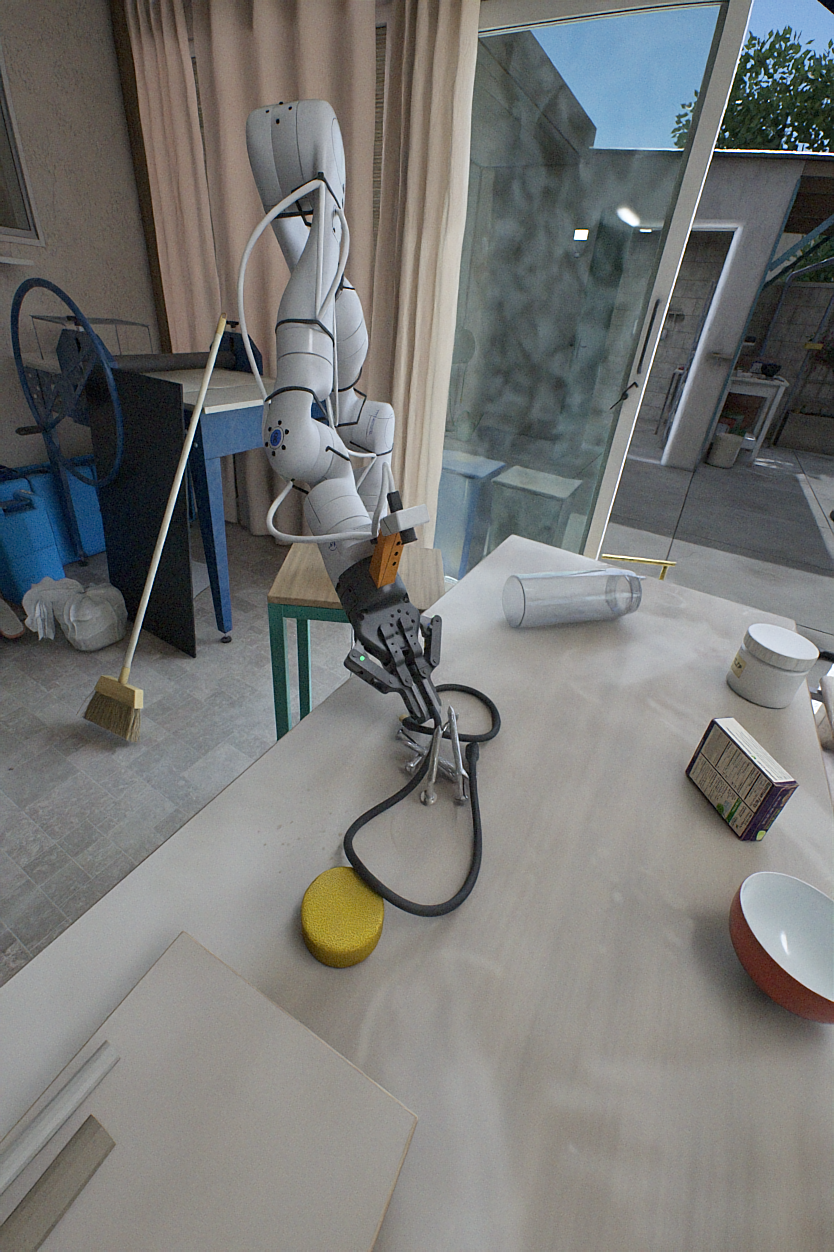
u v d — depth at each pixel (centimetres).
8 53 210.7
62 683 188.9
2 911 121.2
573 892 42.7
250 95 212.7
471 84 166.8
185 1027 31.7
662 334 774.7
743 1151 30.1
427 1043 33.1
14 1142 26.5
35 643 207.4
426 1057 32.4
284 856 43.2
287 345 58.1
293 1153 27.5
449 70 168.5
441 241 196.2
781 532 408.1
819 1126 31.4
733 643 79.2
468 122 171.0
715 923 41.4
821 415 729.1
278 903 39.8
